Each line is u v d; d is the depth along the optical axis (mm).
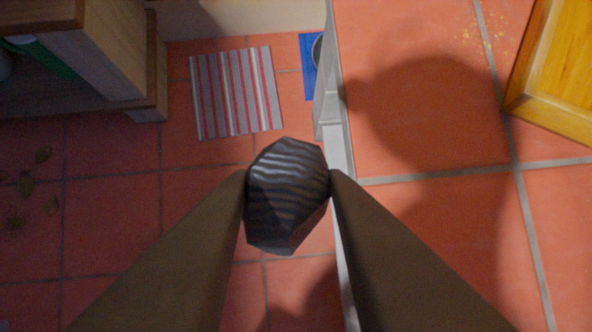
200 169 1196
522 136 397
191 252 95
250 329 1090
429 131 397
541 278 364
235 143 1217
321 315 1102
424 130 397
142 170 1191
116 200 1168
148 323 71
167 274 86
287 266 1133
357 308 93
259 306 1105
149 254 94
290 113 1244
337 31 422
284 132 1229
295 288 1118
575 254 370
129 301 77
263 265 1132
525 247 371
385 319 73
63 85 1050
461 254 368
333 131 1055
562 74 402
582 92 397
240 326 1091
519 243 371
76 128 1219
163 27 1221
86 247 1134
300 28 1308
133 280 84
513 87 385
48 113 1031
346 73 410
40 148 1194
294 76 1275
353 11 428
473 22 428
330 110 948
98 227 1148
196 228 107
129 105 1040
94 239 1140
